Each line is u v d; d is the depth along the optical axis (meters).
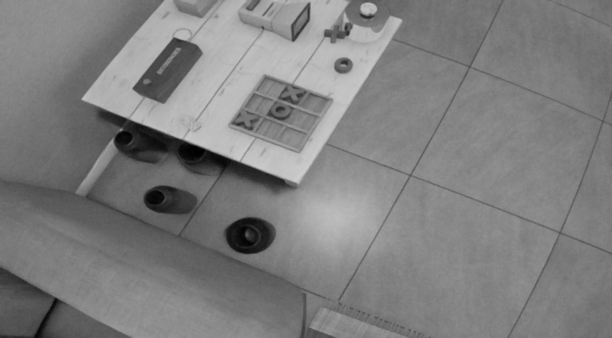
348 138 1.304
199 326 0.592
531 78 1.363
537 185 1.270
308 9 0.846
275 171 0.819
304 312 0.777
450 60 1.375
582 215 1.246
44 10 0.713
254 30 0.898
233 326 0.595
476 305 1.179
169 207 1.045
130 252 0.665
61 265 0.609
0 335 0.587
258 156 0.827
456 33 1.403
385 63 1.370
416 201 1.256
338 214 1.244
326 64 0.878
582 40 1.407
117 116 1.192
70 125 1.006
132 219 0.976
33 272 0.606
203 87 0.863
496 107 1.334
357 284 1.194
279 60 0.880
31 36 0.723
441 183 1.270
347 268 1.205
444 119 1.322
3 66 0.702
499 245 1.223
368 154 1.291
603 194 1.264
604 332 1.153
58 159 1.035
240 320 0.604
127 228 0.831
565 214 1.247
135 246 0.708
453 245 1.223
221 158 1.194
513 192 1.264
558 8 1.442
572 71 1.373
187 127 0.841
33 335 0.674
